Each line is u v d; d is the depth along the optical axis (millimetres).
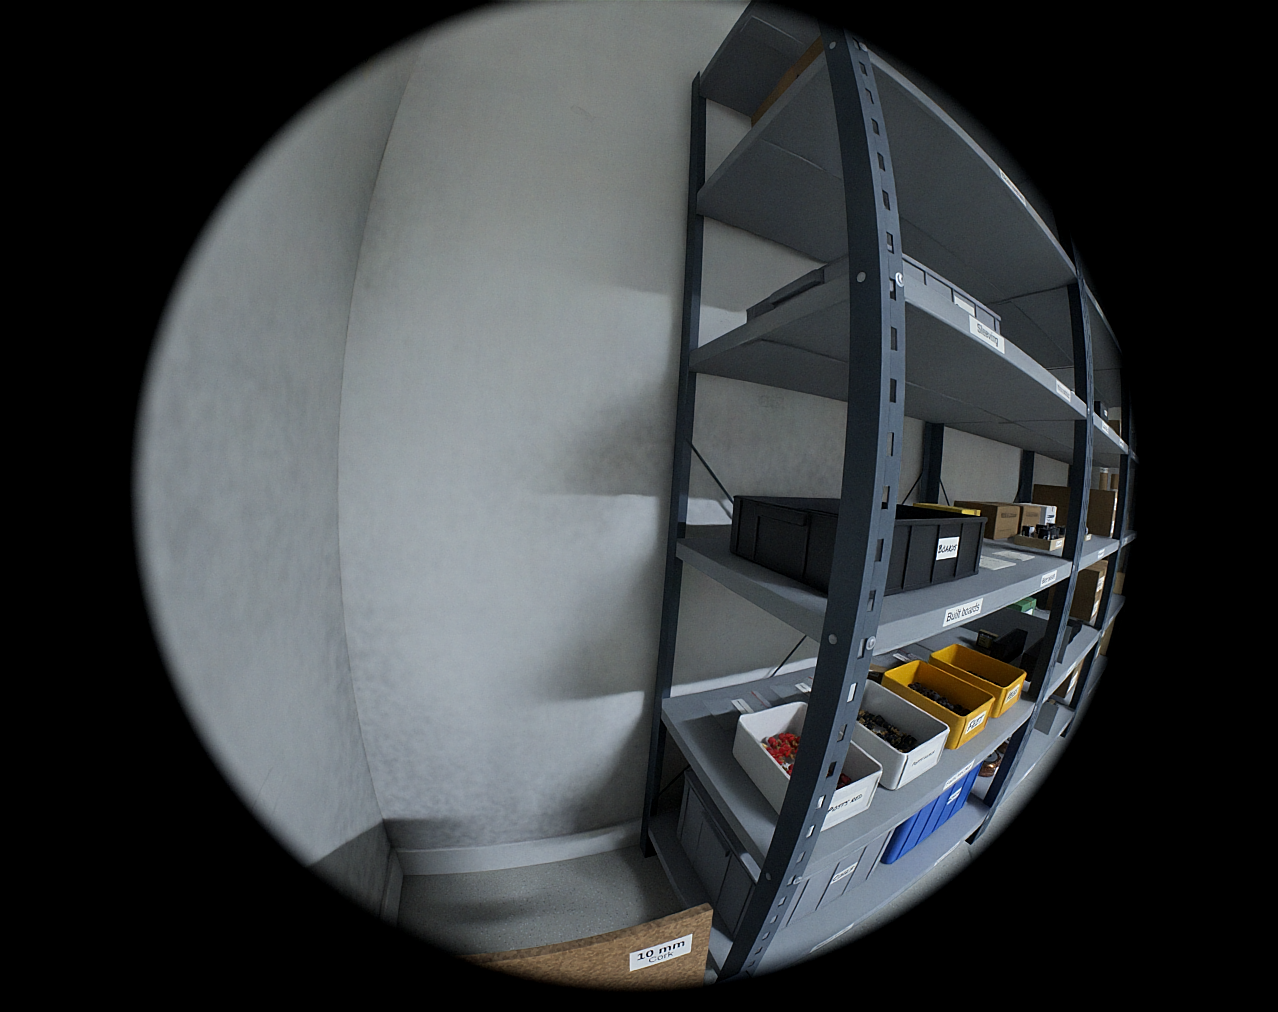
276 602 364
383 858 545
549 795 713
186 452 222
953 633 1053
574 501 680
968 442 1108
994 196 442
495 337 609
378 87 398
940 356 446
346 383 536
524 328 623
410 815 614
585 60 593
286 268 331
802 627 385
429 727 621
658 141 665
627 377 692
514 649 665
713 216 686
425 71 497
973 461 1130
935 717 580
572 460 672
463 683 638
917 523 421
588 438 678
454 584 621
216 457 262
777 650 877
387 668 590
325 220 389
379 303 540
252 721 283
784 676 850
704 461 733
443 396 590
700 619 792
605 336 671
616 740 753
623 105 632
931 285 397
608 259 659
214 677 238
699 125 674
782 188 573
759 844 404
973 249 606
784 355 536
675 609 751
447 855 633
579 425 671
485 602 641
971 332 359
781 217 659
